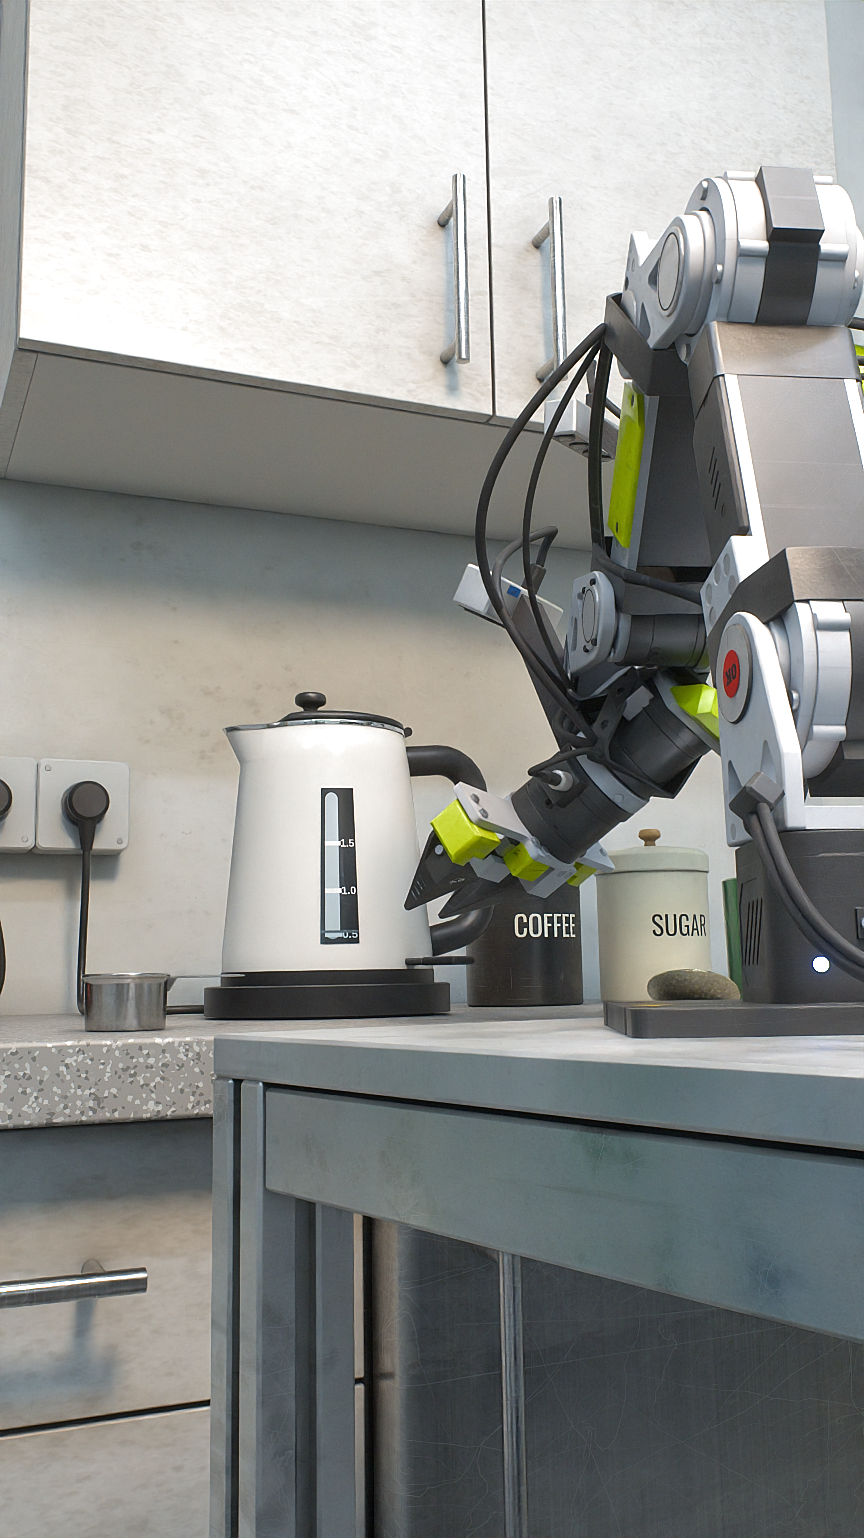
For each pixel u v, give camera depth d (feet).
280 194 3.659
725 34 4.395
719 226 1.806
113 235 3.451
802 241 1.787
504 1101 1.186
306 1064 1.485
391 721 3.245
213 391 3.625
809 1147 0.949
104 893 4.159
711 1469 2.431
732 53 4.395
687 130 4.269
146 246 3.482
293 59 3.740
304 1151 1.488
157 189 3.518
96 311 3.402
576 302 3.996
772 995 1.471
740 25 4.428
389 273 3.757
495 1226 1.194
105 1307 2.190
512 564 4.918
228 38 3.669
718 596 1.718
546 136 4.045
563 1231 1.118
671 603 2.281
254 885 3.099
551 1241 1.130
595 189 4.088
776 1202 0.935
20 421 3.797
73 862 4.137
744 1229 0.957
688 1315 2.460
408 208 3.814
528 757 4.822
